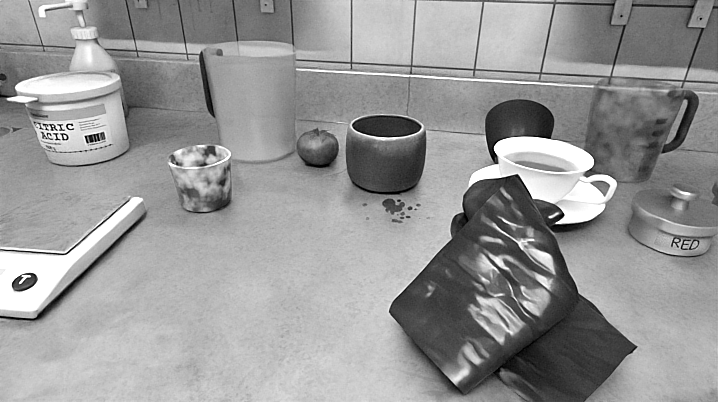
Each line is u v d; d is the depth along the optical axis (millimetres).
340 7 714
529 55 690
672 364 327
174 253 441
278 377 313
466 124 741
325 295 389
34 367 318
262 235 471
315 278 409
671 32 638
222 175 499
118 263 426
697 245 435
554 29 667
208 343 340
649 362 328
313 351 334
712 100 651
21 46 868
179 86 818
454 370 295
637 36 649
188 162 531
